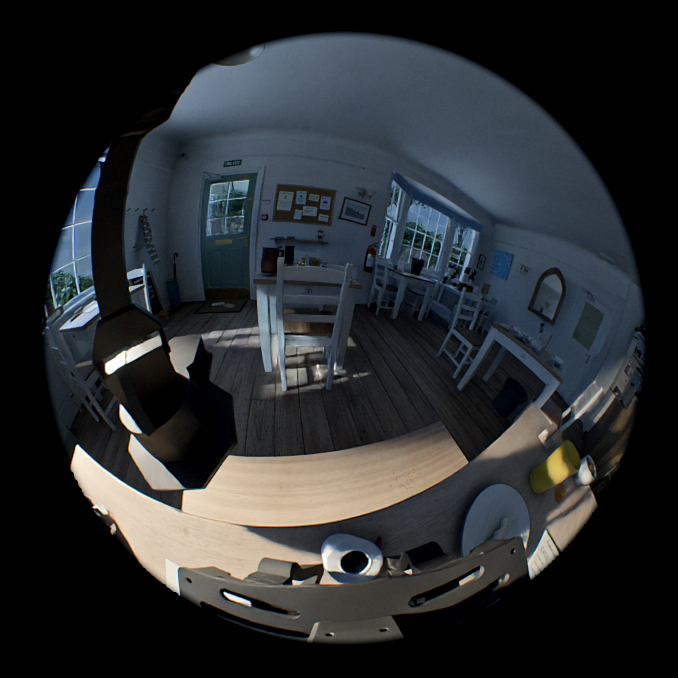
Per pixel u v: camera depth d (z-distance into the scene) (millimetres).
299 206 1970
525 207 1246
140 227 814
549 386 575
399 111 672
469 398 1350
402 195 2507
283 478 352
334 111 811
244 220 1856
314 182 1817
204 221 1625
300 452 805
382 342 2014
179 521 53
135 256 906
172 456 105
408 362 1738
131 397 72
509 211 1724
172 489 79
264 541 82
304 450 827
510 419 1092
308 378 1324
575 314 1162
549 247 1473
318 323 1165
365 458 448
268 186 1677
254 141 1155
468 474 169
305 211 2031
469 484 154
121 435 333
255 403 1015
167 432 99
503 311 2958
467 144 796
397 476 398
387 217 2460
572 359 1238
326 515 283
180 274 1877
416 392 1363
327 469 402
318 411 1076
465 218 2749
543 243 1589
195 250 1784
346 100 611
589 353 840
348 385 1333
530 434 213
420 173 1934
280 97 474
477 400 1327
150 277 1144
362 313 2729
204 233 1725
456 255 3308
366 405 1183
